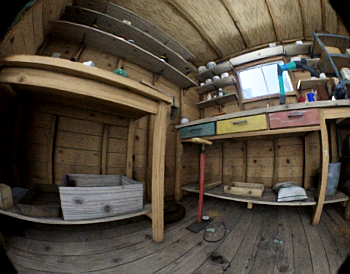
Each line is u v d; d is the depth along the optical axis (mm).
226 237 577
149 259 402
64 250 231
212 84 1591
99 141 827
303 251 175
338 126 361
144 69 1162
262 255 324
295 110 531
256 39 1061
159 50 1119
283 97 683
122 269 295
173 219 793
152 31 1033
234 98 1414
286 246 294
